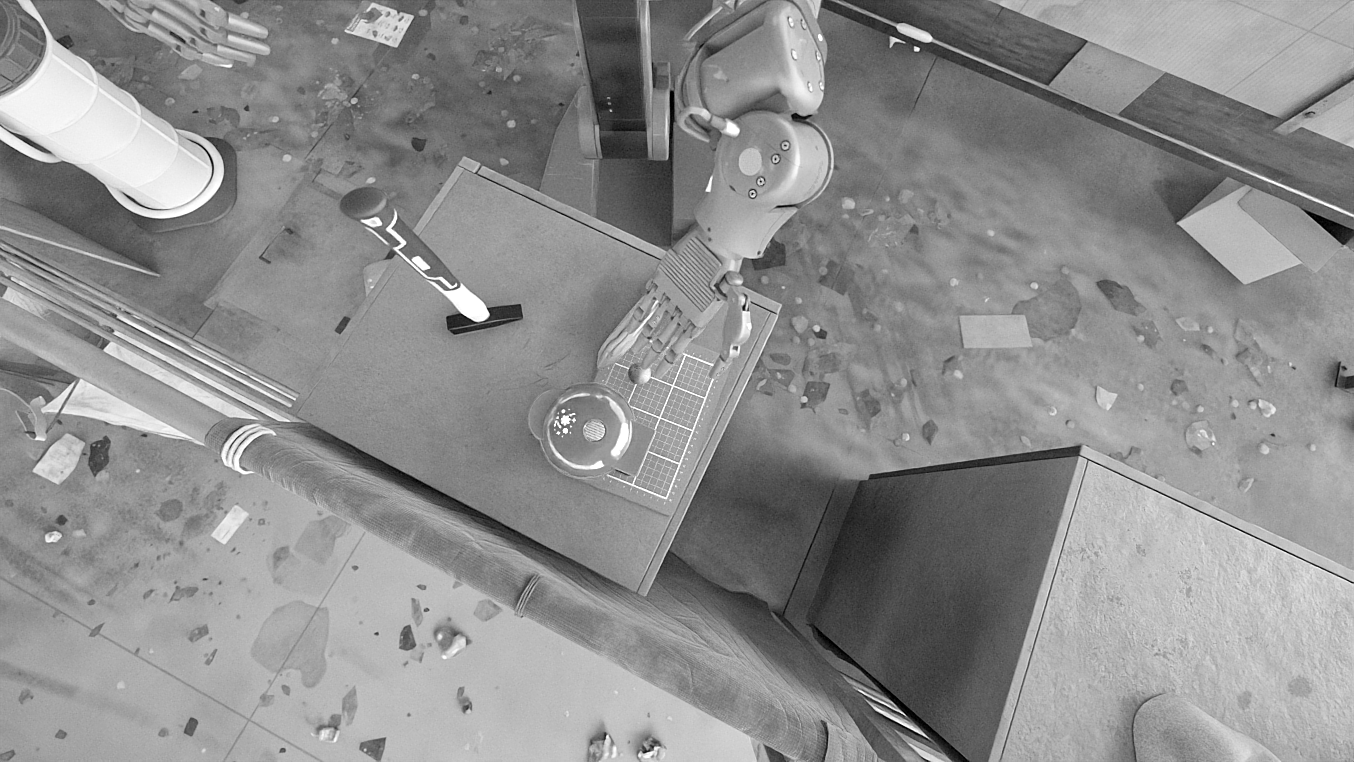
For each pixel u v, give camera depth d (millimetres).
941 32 1363
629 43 994
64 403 1963
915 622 1002
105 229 1816
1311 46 1045
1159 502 773
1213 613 739
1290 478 1758
